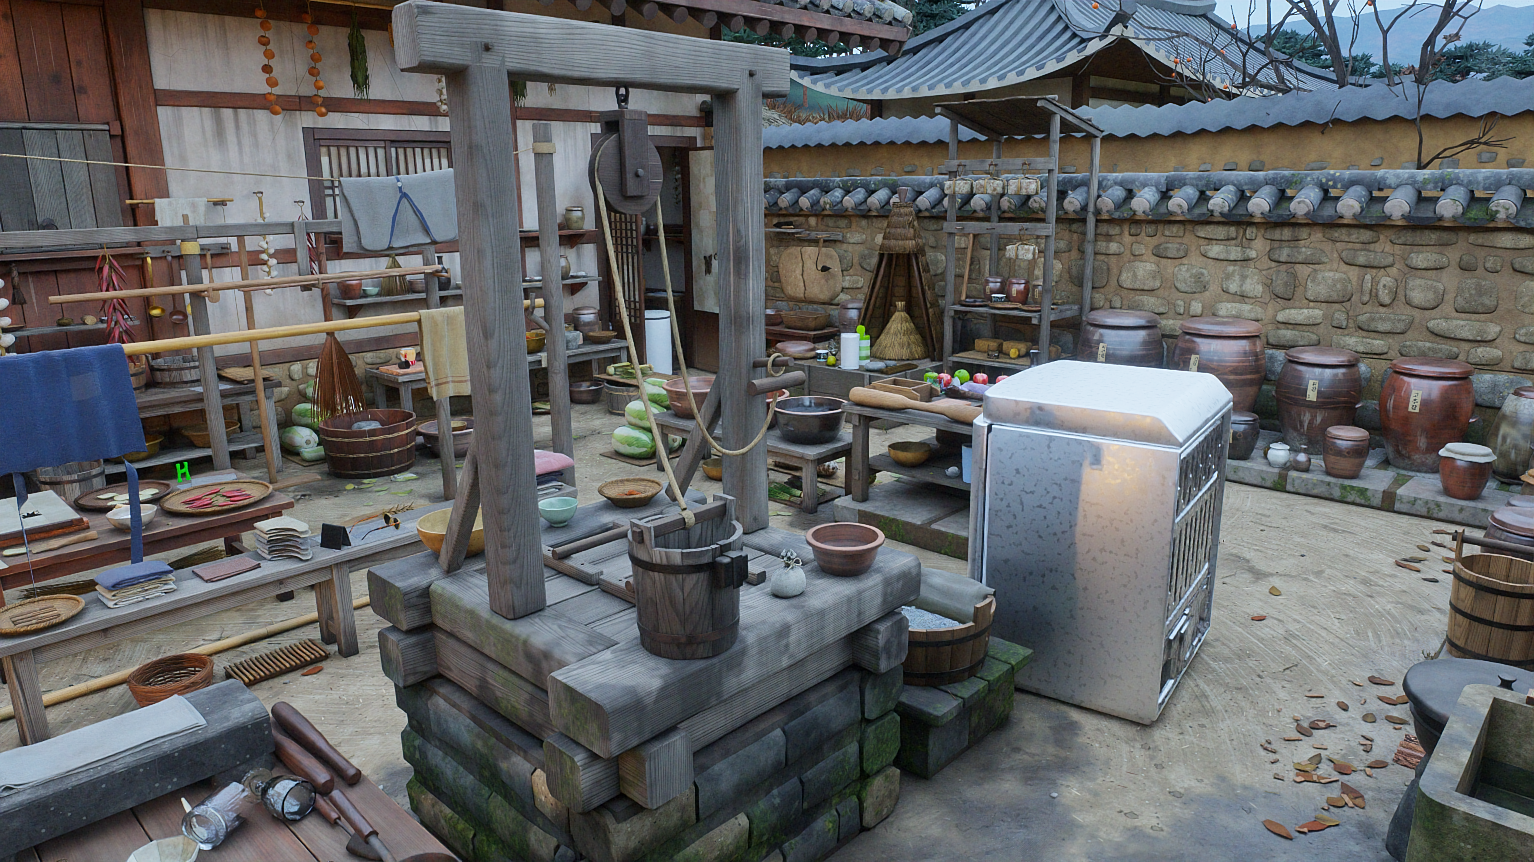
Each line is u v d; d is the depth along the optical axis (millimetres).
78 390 2959
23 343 5258
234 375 5630
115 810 1835
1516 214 4896
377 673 3334
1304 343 5771
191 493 3923
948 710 2615
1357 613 3696
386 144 6532
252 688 3237
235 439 5799
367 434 5518
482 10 1823
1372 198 5504
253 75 5848
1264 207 5700
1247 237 5887
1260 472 5212
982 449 3051
